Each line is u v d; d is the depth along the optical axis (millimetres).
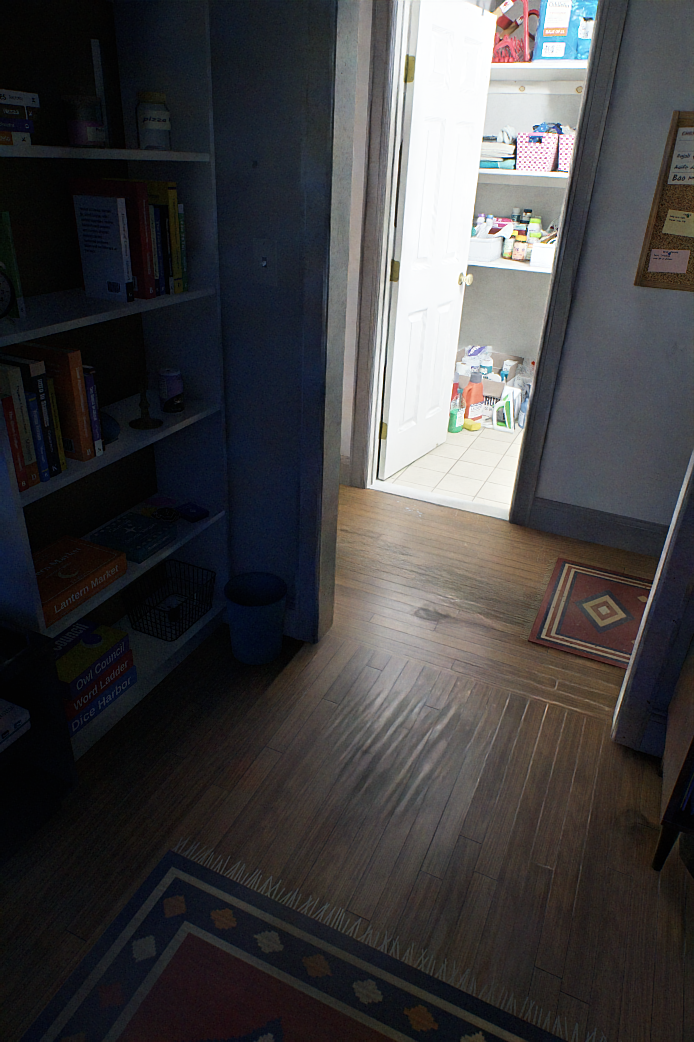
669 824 1518
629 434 2812
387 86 2637
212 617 2293
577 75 3622
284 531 2202
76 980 1361
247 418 2080
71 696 1753
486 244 3852
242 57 1651
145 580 2342
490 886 1582
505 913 1526
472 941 1468
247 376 2018
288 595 2309
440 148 3038
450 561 2856
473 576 2761
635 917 1531
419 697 2127
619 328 2665
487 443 4074
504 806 1780
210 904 1510
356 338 3116
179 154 1632
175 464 2207
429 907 1531
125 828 1674
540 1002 1367
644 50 2287
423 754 1924
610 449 2868
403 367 3364
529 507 3104
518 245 3950
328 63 1564
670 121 2336
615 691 2190
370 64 2629
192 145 1739
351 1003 1346
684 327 2571
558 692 2174
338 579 2698
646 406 2741
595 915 1531
